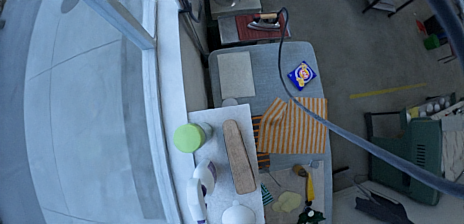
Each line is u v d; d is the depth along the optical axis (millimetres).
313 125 1088
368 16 2087
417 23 2041
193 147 365
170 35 600
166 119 581
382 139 1652
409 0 1508
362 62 2036
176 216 537
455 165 794
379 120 1985
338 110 1995
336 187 1933
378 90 2012
